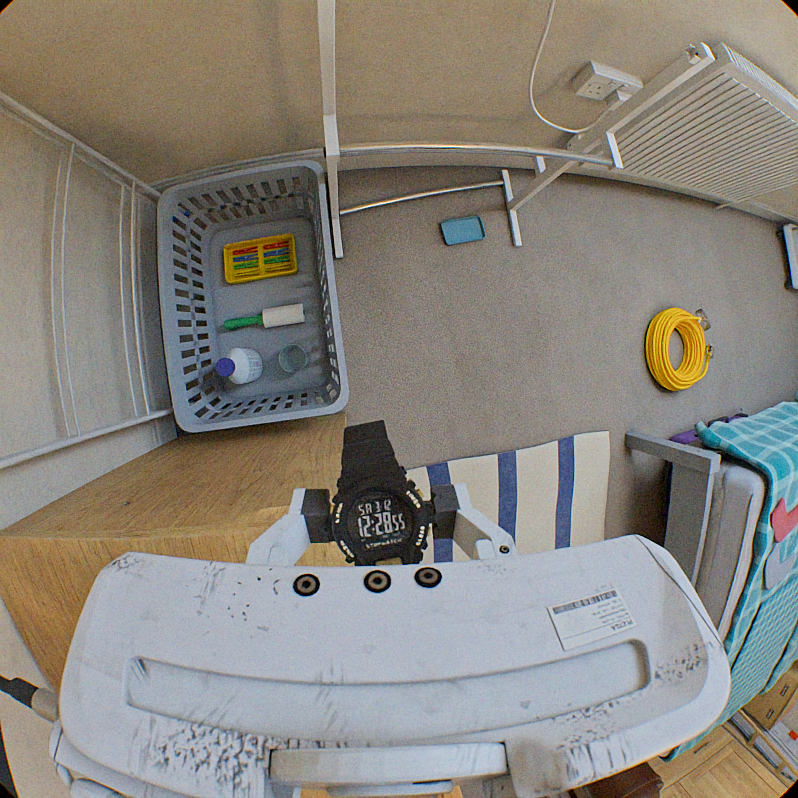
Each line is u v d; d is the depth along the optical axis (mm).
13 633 276
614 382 1162
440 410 1087
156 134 595
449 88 641
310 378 1024
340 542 133
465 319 1069
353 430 158
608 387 1160
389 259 1022
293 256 977
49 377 489
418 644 84
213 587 96
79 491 485
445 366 1075
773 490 640
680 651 68
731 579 729
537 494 1156
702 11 273
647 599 87
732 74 356
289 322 963
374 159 933
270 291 983
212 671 73
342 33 445
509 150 534
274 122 688
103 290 676
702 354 1120
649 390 1189
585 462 1168
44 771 189
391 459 143
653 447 1042
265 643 82
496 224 1051
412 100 681
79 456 553
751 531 688
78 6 198
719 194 960
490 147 528
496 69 570
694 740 805
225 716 64
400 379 1062
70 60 288
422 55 526
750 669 778
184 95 505
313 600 95
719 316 1218
